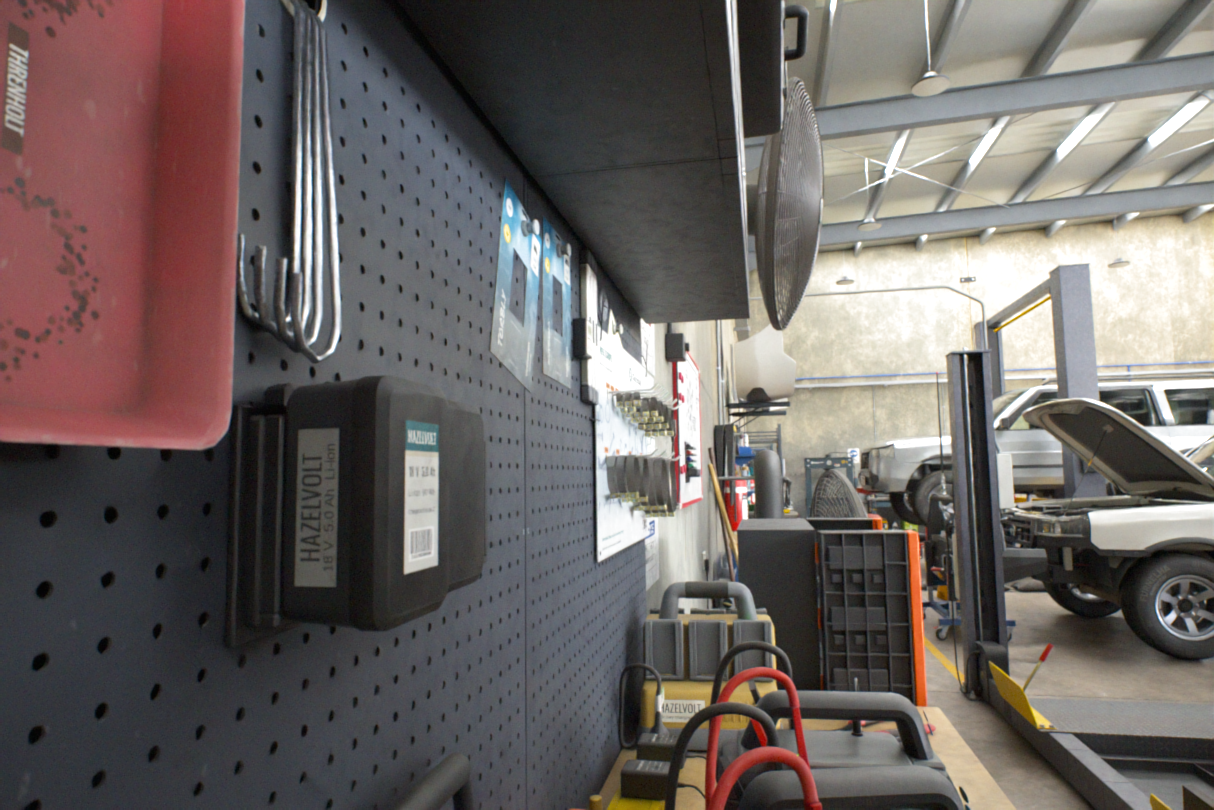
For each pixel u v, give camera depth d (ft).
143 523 0.962
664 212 2.990
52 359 0.811
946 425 46.993
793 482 48.529
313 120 1.313
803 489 48.366
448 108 1.983
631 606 4.442
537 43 1.814
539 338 2.743
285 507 1.117
